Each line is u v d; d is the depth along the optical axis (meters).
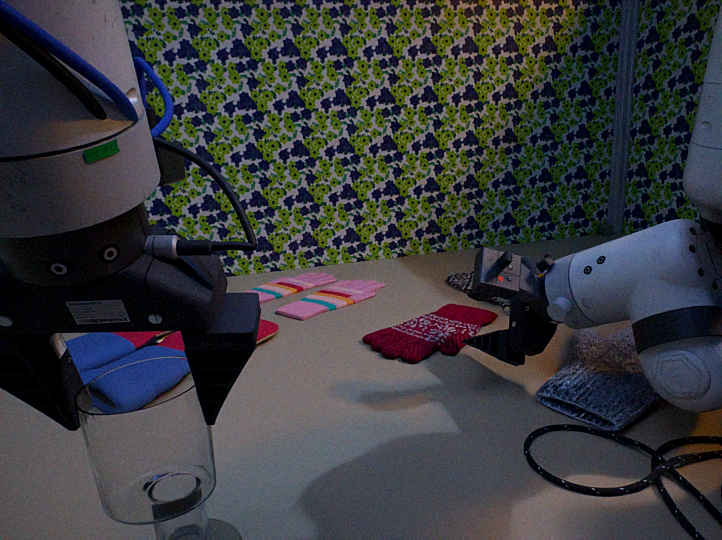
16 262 0.175
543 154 1.194
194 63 0.964
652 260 0.374
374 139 1.085
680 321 0.359
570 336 0.634
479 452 0.407
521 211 1.217
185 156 0.216
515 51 1.115
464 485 0.369
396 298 0.843
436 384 0.529
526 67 1.130
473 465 0.391
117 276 0.191
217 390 0.262
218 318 0.218
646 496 0.346
